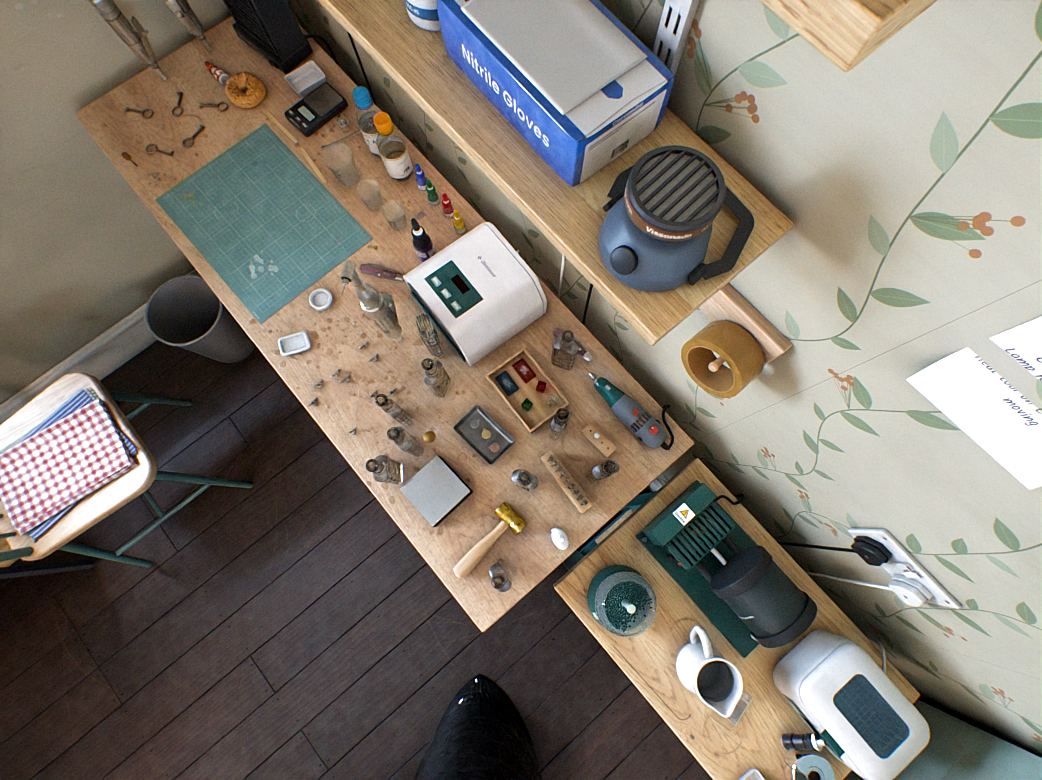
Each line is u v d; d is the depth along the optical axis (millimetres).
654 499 1009
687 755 1578
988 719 894
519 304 954
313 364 1018
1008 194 341
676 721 922
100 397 1359
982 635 728
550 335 1031
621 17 498
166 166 1117
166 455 1783
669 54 483
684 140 504
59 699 1614
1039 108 300
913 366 502
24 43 1042
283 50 1119
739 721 922
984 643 738
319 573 1696
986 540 587
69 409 1345
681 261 436
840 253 480
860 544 781
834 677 823
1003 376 433
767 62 412
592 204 488
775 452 855
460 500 933
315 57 1180
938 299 432
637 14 481
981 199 356
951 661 858
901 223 413
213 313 1846
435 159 1233
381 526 1729
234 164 1116
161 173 1113
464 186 1197
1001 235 361
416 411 997
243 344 1791
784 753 911
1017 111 308
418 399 1002
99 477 1297
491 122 508
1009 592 617
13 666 1635
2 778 1566
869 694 882
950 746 912
